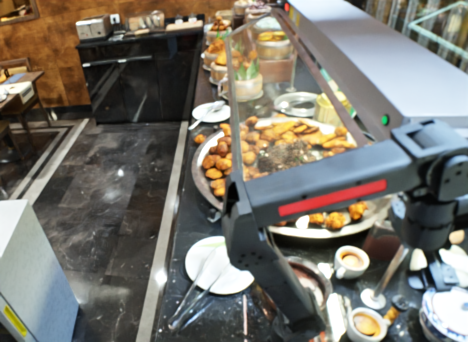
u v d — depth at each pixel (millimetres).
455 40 995
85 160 3106
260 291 714
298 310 501
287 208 370
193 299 734
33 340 1246
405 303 541
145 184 2624
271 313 667
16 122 4233
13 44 3722
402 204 456
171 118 3399
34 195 2801
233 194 450
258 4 2100
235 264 421
